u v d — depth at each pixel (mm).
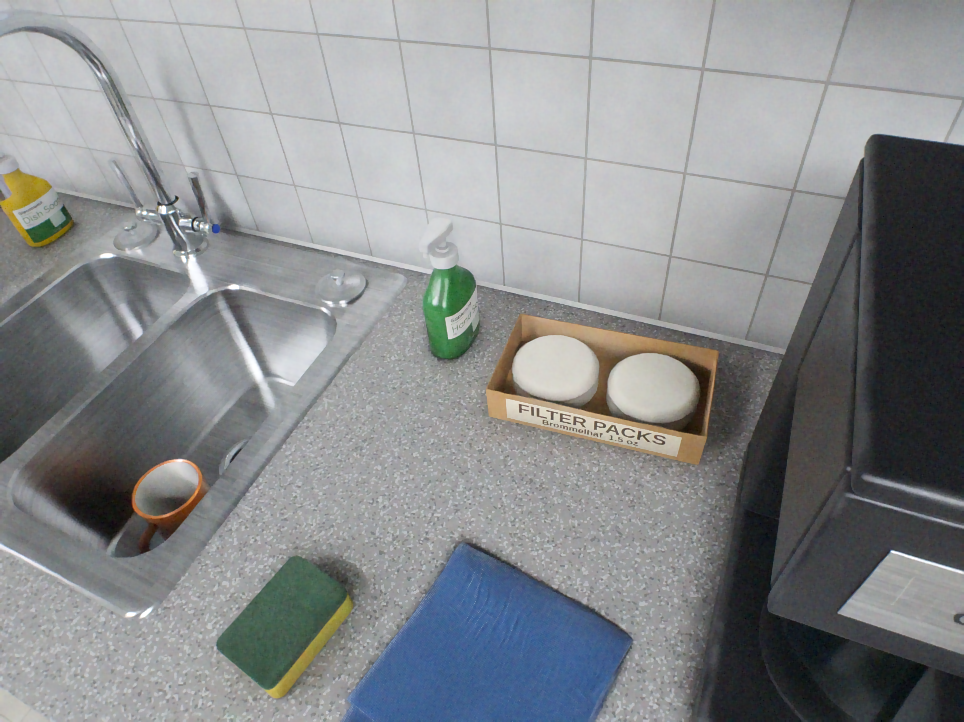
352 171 777
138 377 785
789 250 616
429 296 682
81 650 528
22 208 917
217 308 873
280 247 910
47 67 869
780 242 615
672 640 503
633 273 714
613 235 689
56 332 913
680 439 594
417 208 777
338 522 598
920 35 453
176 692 500
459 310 688
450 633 512
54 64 859
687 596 526
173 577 566
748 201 599
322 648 518
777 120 536
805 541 262
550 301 794
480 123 657
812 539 252
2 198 657
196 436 893
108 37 782
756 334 704
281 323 872
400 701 479
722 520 572
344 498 616
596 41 552
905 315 261
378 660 501
